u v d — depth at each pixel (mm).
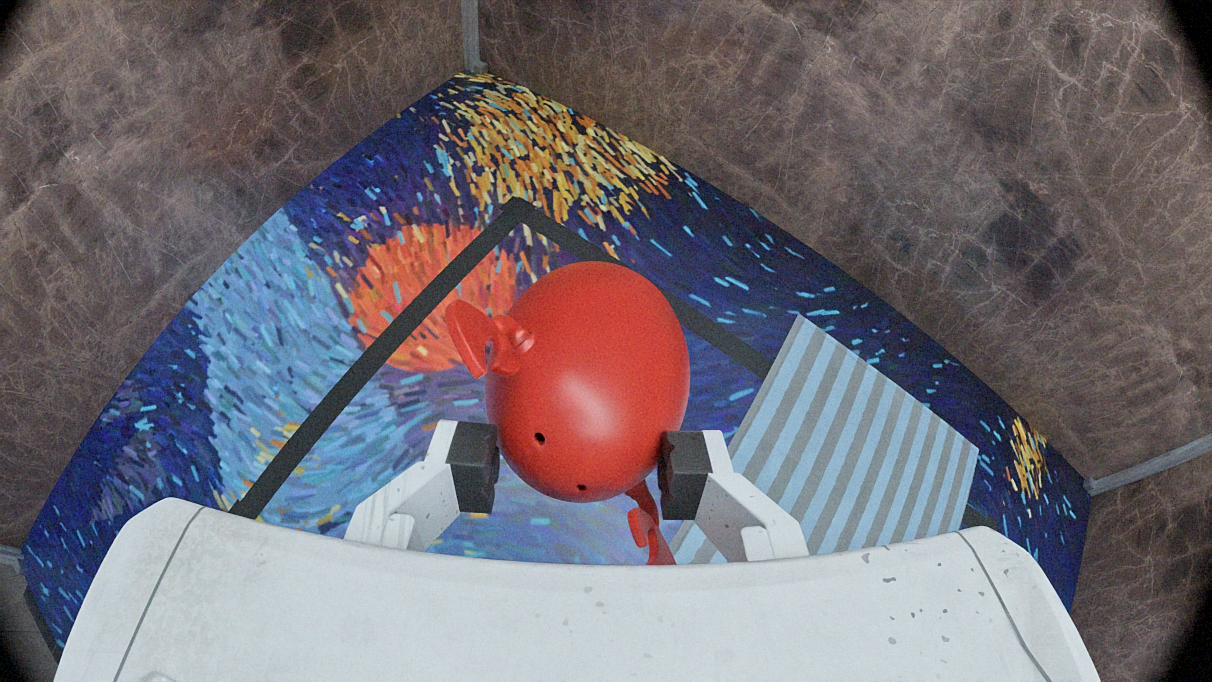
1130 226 301
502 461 495
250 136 485
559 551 461
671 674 60
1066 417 520
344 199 620
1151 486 399
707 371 565
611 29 580
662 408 125
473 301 571
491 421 132
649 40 564
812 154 555
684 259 631
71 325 348
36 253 270
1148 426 397
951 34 331
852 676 57
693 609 70
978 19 300
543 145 697
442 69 724
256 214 568
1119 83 227
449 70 740
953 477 533
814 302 628
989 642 56
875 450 540
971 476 536
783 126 551
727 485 106
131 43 266
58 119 233
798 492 510
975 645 57
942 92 384
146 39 279
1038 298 455
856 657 60
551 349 123
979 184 426
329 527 438
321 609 63
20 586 540
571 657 62
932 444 552
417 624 64
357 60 562
